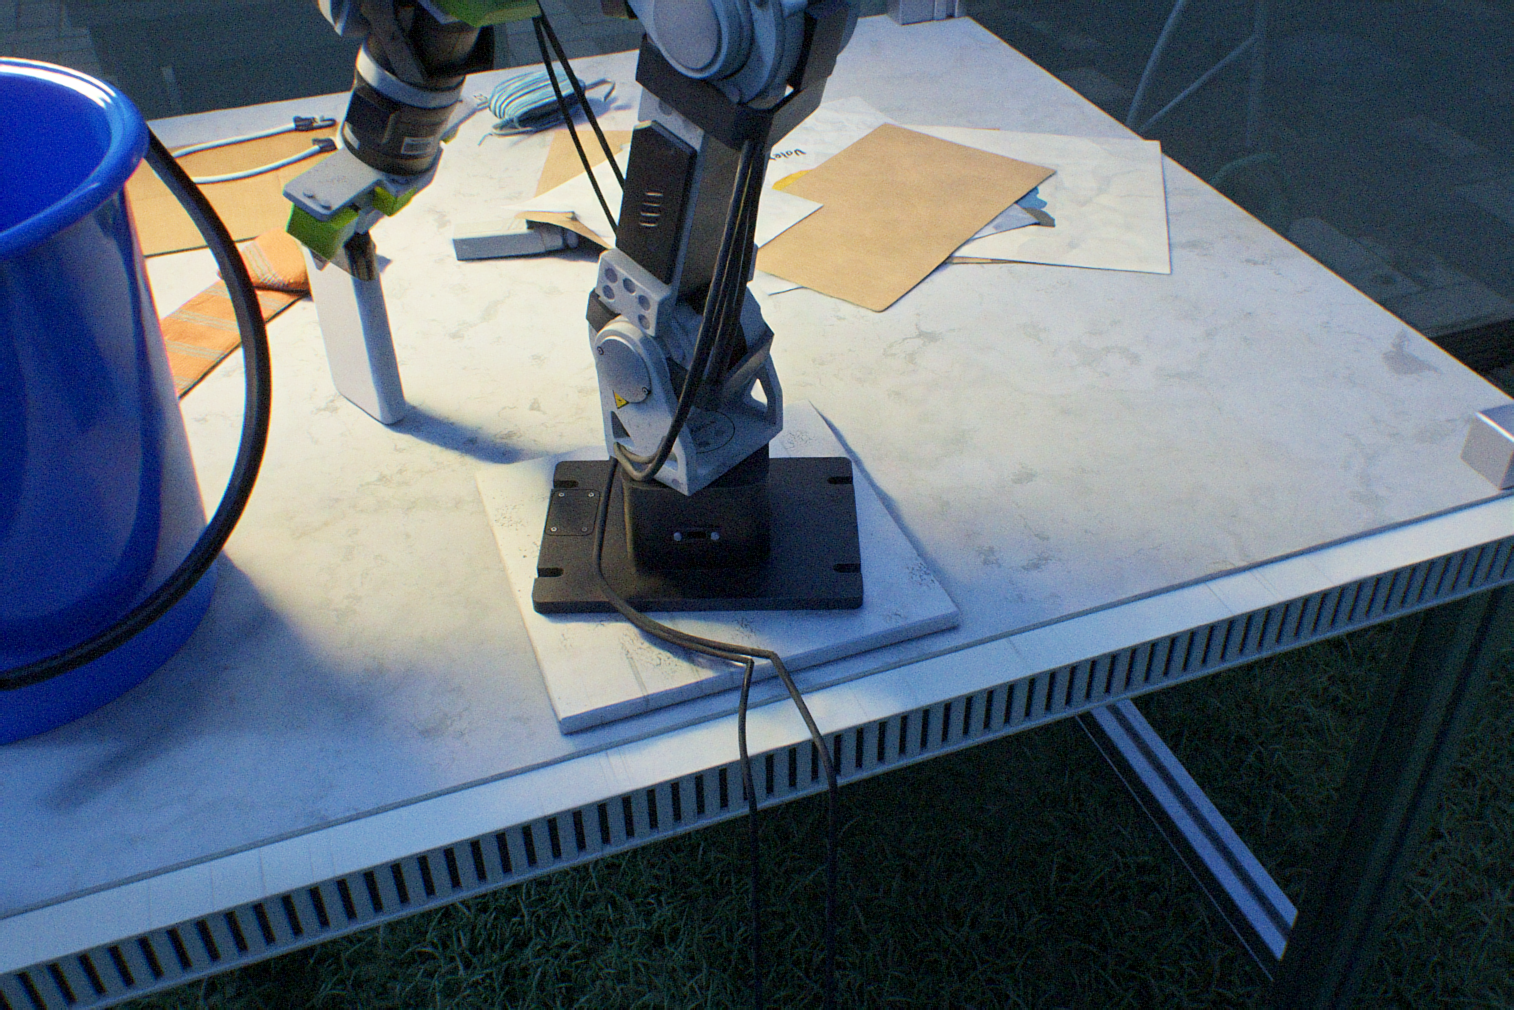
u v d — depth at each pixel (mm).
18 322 612
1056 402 950
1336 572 814
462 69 772
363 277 868
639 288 690
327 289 902
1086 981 1492
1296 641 827
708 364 715
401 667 758
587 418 942
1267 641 815
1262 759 1730
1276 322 1028
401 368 994
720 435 775
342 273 875
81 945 627
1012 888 1596
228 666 761
